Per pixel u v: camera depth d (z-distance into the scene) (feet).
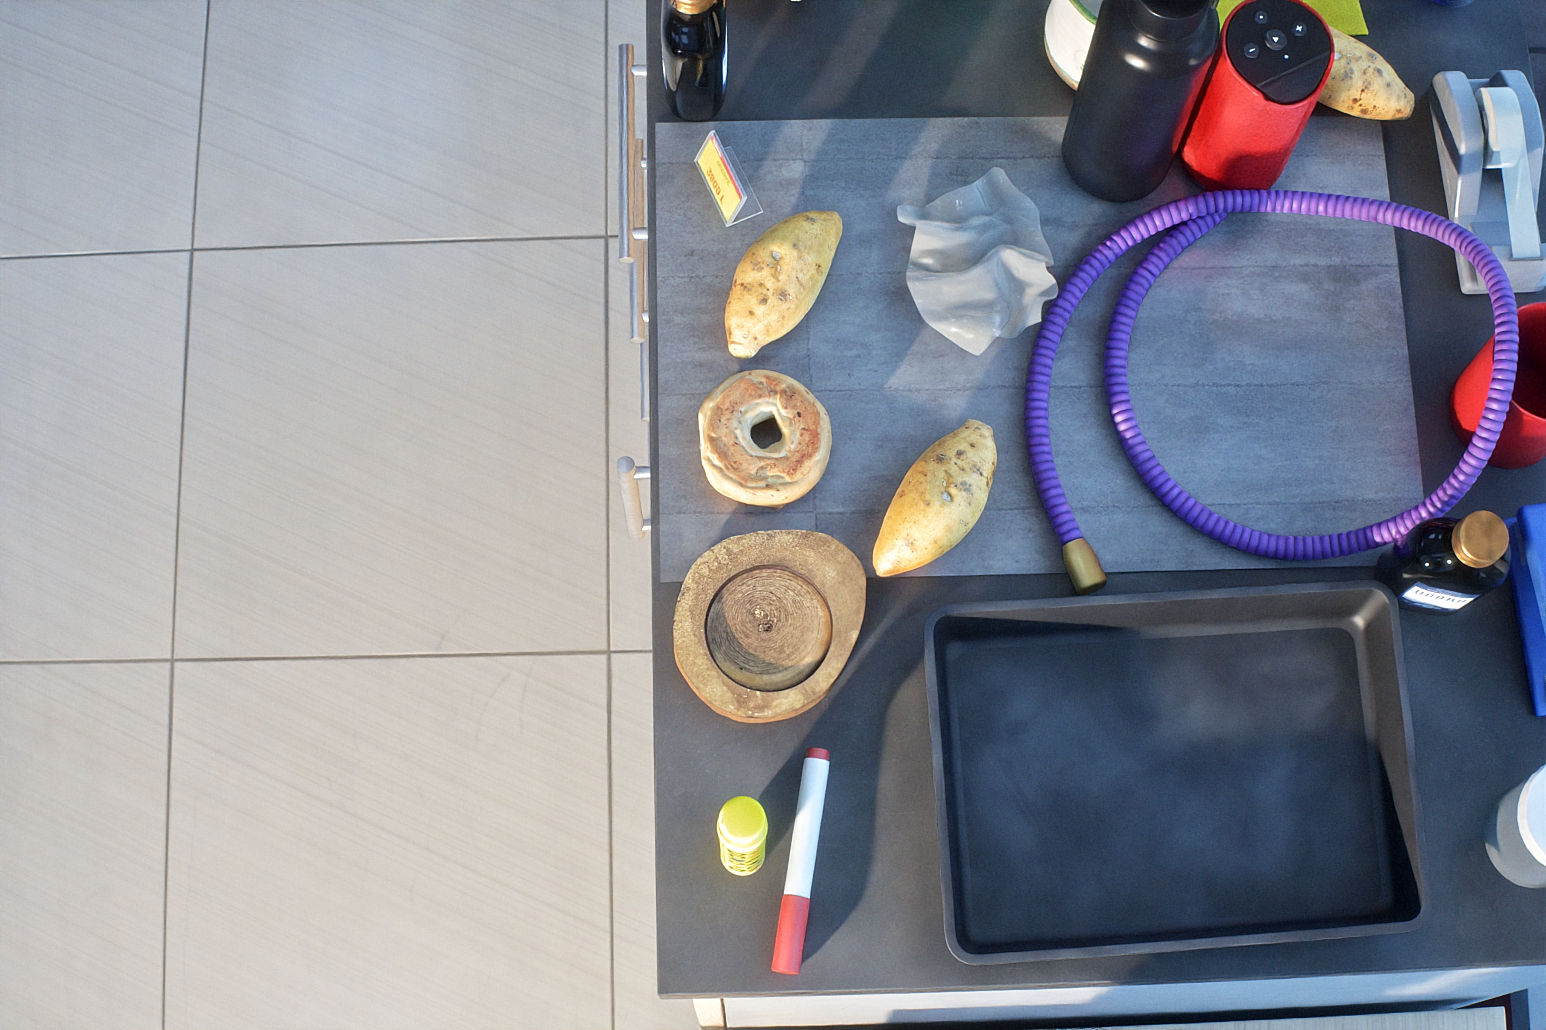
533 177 8.348
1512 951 4.690
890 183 5.131
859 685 4.845
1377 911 4.699
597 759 7.802
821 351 5.029
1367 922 4.615
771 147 5.154
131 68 8.479
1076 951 4.569
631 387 8.138
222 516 8.023
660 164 5.145
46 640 7.910
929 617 4.746
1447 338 5.040
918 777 4.794
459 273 8.253
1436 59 5.219
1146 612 4.796
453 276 8.250
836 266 5.080
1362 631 4.848
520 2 8.534
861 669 4.853
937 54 5.219
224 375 8.158
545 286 8.239
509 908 7.672
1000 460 4.964
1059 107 5.184
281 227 8.303
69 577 7.968
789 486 4.856
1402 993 5.334
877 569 4.832
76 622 7.927
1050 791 4.775
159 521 8.019
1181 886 4.722
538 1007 7.586
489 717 7.840
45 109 8.438
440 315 8.212
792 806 4.780
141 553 7.990
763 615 4.827
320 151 8.380
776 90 5.197
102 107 8.438
